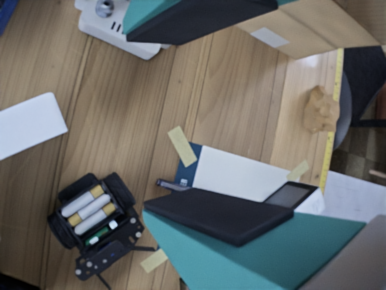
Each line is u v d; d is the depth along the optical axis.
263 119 0.416
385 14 0.313
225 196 0.068
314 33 0.345
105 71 0.324
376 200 0.661
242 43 0.398
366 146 1.939
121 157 0.335
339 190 0.590
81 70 0.313
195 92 0.371
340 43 0.339
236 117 0.397
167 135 0.357
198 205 0.064
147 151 0.348
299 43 0.383
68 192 0.300
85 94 0.316
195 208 0.062
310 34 0.350
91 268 0.237
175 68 0.358
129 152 0.339
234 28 0.392
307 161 0.457
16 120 0.209
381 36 0.315
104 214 0.278
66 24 0.303
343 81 0.873
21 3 0.279
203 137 0.378
